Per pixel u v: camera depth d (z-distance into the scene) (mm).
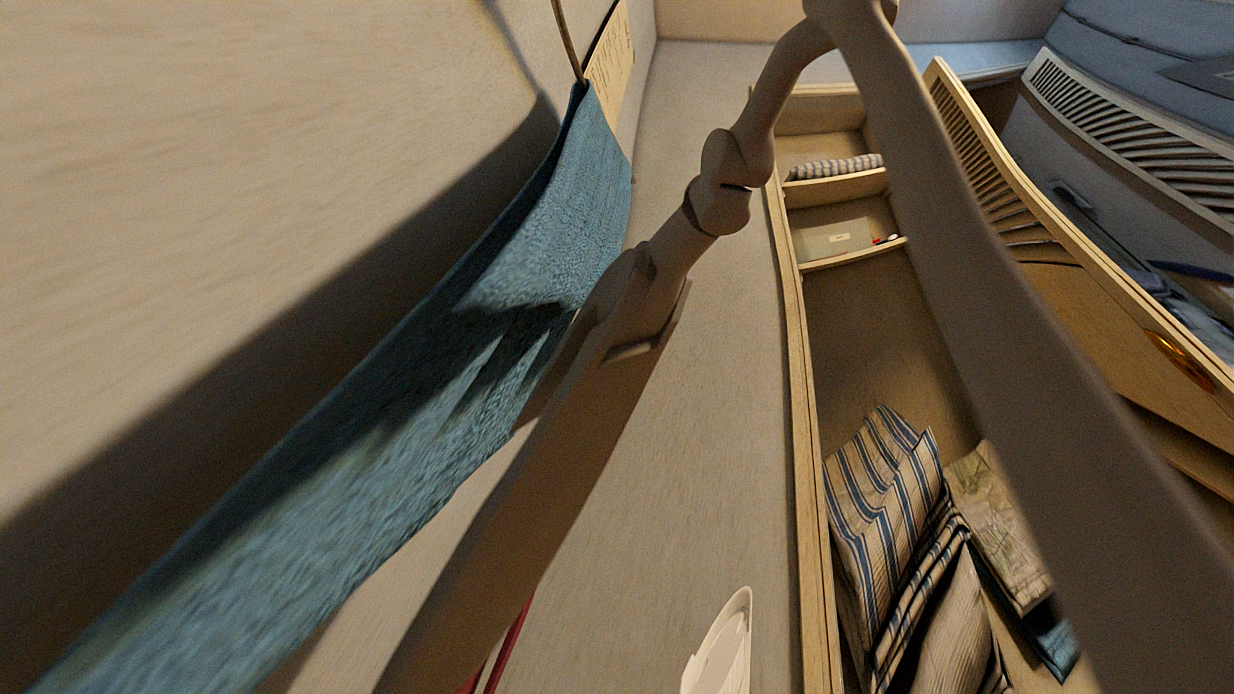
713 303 593
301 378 242
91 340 189
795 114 1507
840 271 949
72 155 172
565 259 299
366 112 211
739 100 1327
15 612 212
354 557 257
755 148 287
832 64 1670
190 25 176
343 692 373
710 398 521
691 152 1039
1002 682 529
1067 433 71
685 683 413
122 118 174
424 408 242
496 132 285
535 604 463
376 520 258
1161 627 66
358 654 370
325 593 252
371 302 250
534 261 245
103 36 169
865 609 506
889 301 886
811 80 1530
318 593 237
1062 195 1561
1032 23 2294
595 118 415
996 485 676
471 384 278
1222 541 73
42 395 189
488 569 194
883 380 776
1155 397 638
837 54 1757
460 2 240
